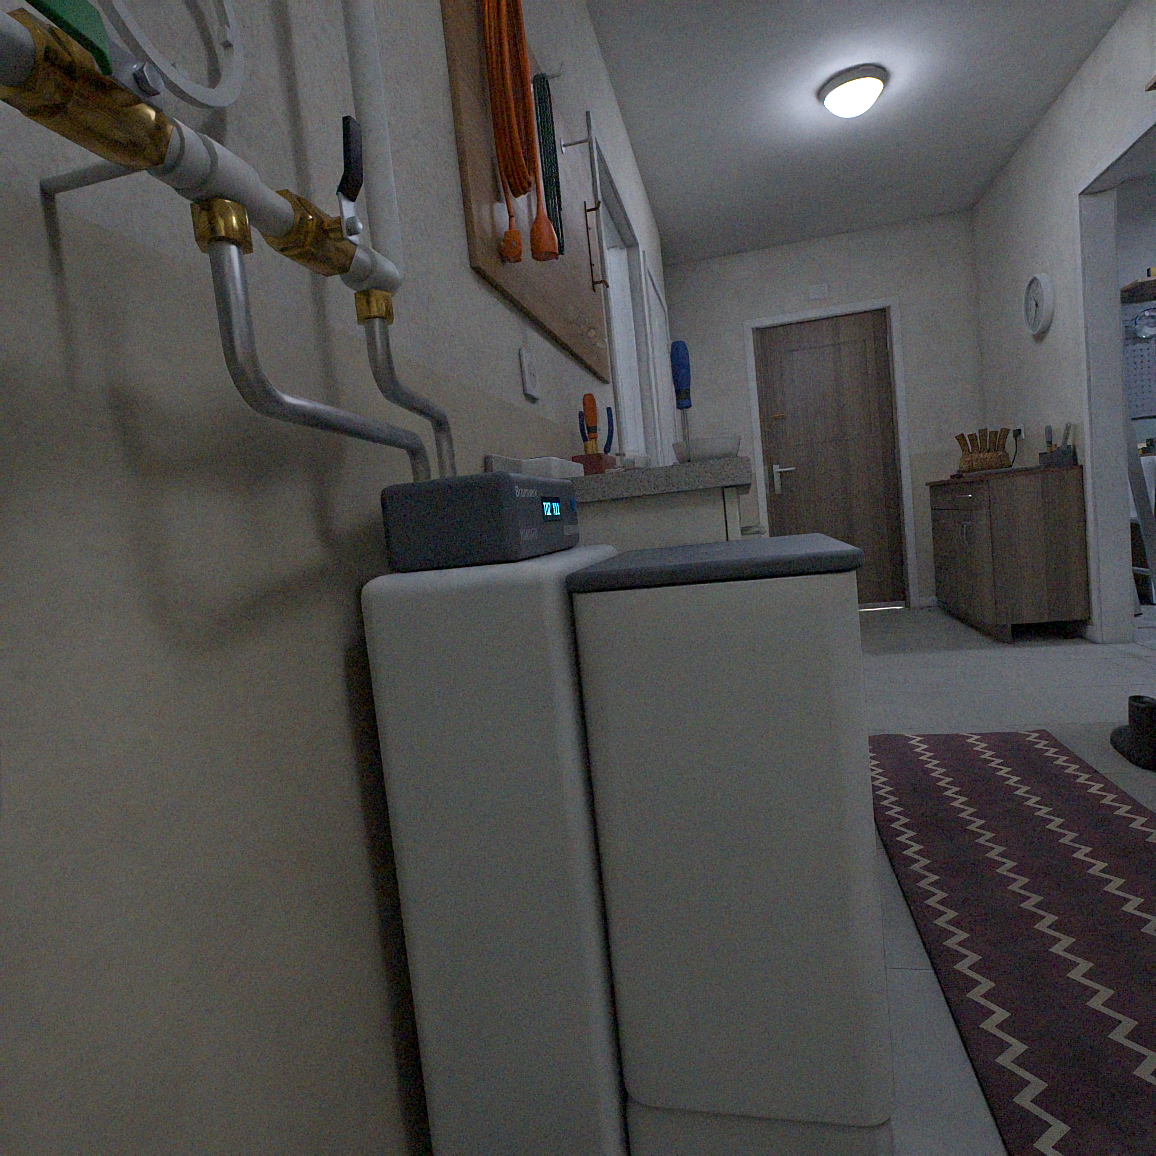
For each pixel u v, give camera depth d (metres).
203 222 0.425
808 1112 0.612
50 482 0.410
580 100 2.184
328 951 0.625
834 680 0.571
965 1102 0.970
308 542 0.646
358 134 0.515
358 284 0.598
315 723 0.634
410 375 0.878
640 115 3.155
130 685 0.451
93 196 0.455
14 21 0.305
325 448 0.685
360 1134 0.648
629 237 3.169
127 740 0.446
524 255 1.370
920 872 1.540
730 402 5.128
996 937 1.302
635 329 3.305
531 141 1.282
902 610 4.900
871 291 4.843
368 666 0.728
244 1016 0.522
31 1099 0.372
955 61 3.001
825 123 3.389
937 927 1.342
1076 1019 1.088
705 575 0.586
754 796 0.595
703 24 2.606
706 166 3.690
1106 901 1.374
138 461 0.472
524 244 1.376
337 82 0.765
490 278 1.174
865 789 0.584
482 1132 0.689
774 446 5.090
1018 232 3.958
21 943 0.373
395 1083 0.712
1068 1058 1.017
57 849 0.396
